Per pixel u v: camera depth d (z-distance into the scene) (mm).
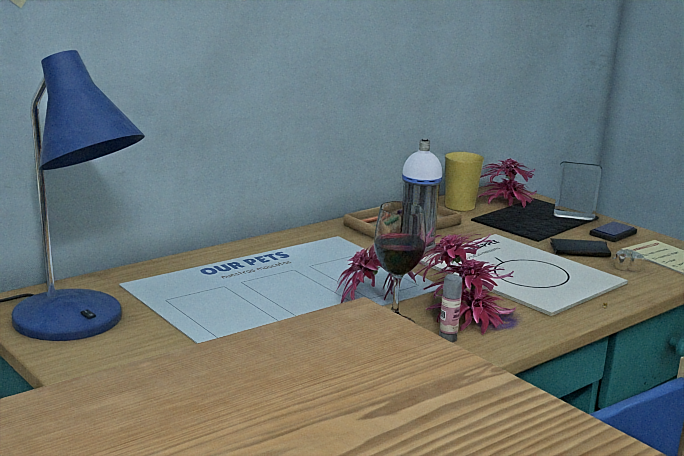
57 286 1448
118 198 1530
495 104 2072
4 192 1403
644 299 1514
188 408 615
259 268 1554
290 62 1677
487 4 1965
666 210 2282
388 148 1896
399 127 1900
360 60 1782
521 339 1351
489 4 1969
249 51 1614
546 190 2285
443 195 2001
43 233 1325
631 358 1545
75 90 1187
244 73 1620
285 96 1691
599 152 2386
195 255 1600
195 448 571
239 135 1650
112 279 1485
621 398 1562
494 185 1978
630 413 1028
